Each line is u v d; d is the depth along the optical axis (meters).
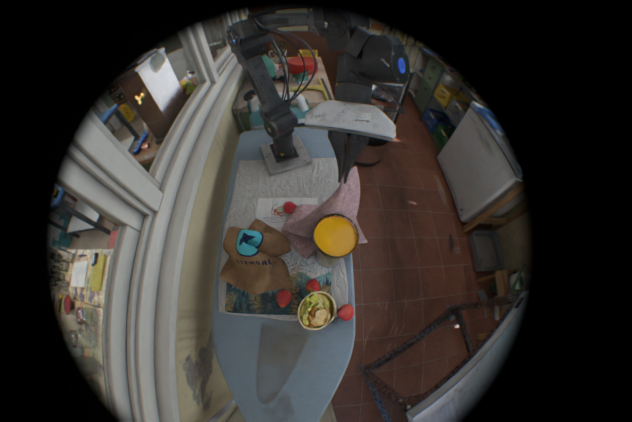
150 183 0.354
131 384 0.258
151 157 0.683
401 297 1.278
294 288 0.490
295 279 0.497
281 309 0.475
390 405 1.024
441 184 1.559
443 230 1.411
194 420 0.389
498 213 1.128
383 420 0.931
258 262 0.450
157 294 0.381
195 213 0.532
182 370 0.404
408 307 1.249
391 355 1.058
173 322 0.373
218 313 0.484
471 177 1.161
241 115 0.779
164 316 0.364
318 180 0.590
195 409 0.412
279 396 0.406
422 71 1.593
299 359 0.436
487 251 1.270
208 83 0.561
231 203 0.585
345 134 0.277
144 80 0.396
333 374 0.417
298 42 1.372
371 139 1.328
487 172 0.957
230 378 0.427
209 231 0.626
